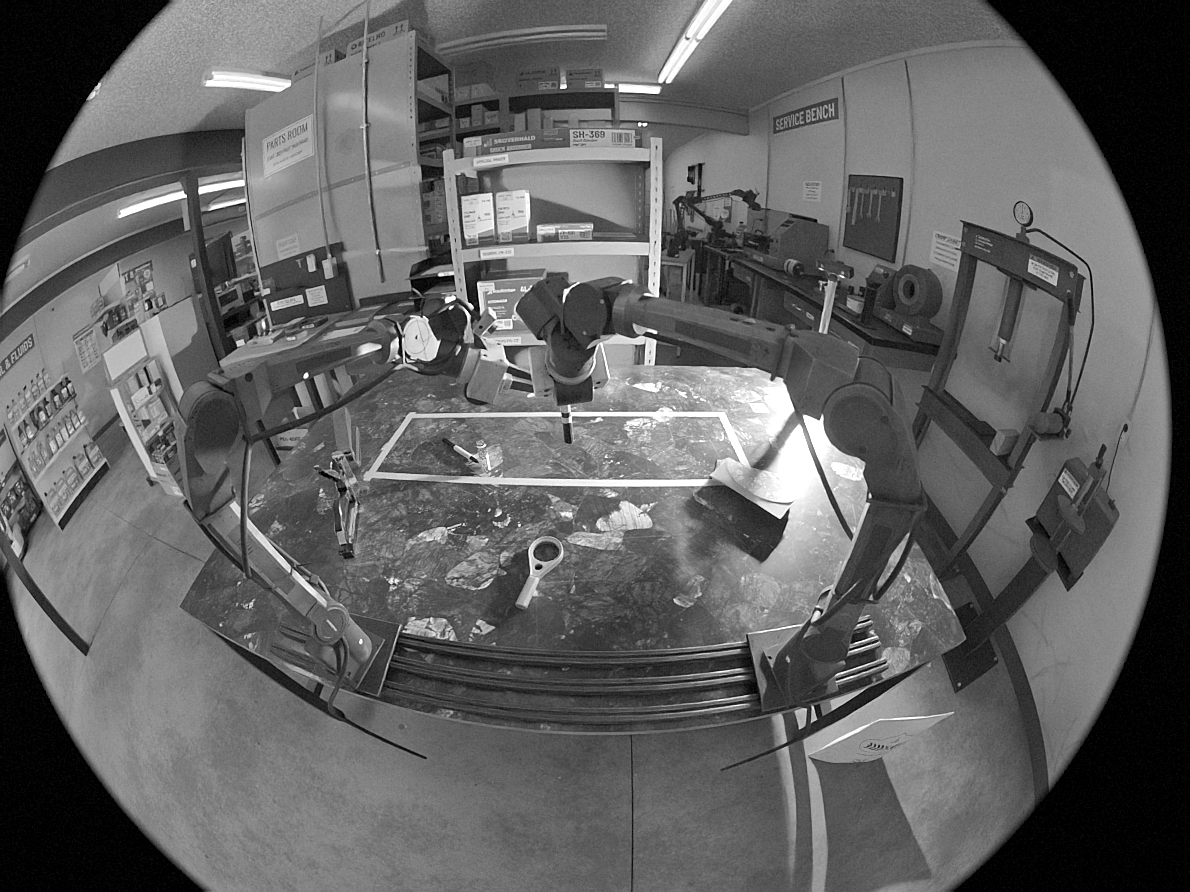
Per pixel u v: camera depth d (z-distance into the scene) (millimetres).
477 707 398
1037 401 610
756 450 880
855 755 597
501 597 573
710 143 4712
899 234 1557
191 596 461
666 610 545
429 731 902
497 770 813
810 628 342
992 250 711
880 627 445
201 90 675
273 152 1210
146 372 2388
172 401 1871
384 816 604
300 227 1504
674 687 419
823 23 871
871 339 1309
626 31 1591
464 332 524
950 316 1073
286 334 1566
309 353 313
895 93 1035
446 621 530
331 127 1202
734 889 391
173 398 1922
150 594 1005
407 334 426
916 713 706
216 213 3622
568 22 1465
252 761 593
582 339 408
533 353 499
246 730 692
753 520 691
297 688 712
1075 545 361
